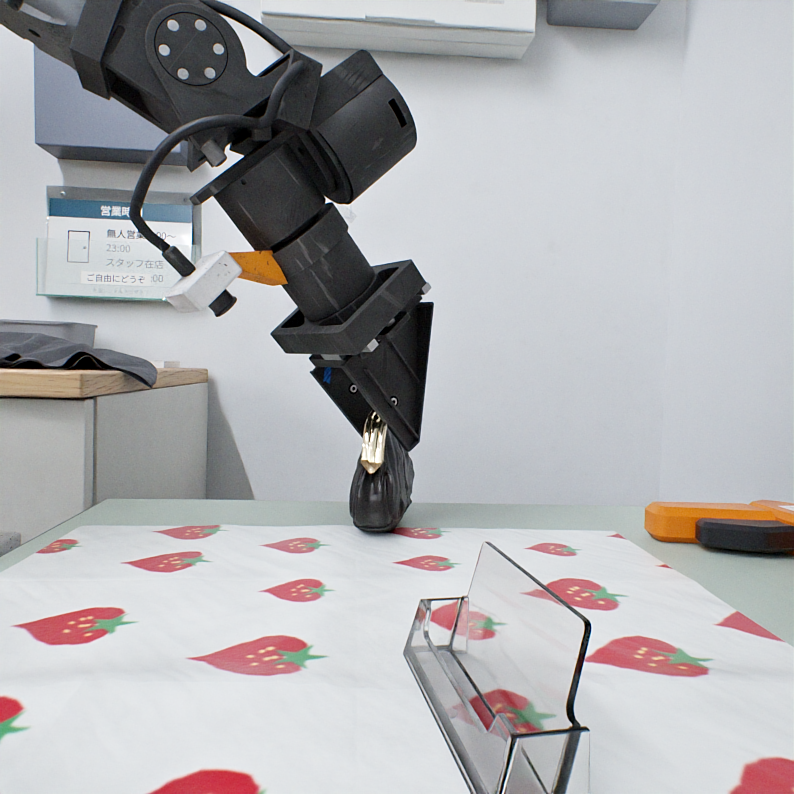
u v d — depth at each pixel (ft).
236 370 3.432
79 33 1.096
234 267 1.212
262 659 0.821
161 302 3.387
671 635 0.943
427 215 3.459
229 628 0.919
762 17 2.831
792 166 2.600
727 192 3.044
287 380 3.453
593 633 0.936
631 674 0.796
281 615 0.970
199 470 3.251
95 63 1.119
